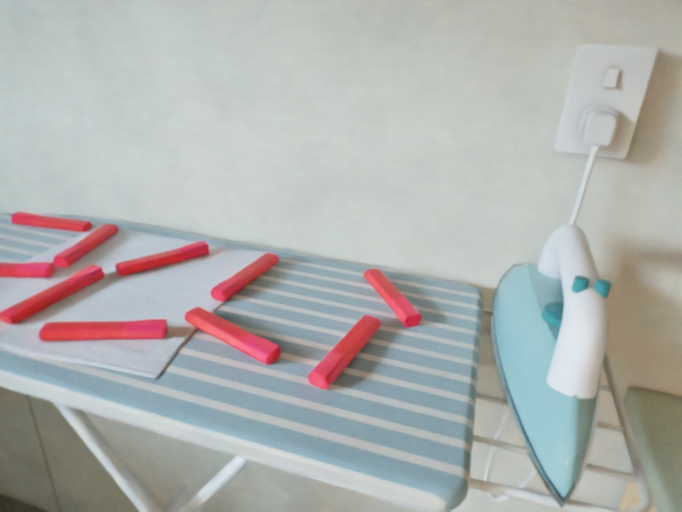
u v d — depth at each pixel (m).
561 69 0.550
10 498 1.303
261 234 0.751
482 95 0.584
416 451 0.396
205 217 0.769
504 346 0.513
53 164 0.814
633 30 0.517
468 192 0.635
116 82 0.719
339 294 0.610
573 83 0.524
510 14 0.544
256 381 0.460
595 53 0.508
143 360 0.477
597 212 0.599
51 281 0.602
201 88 0.684
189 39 0.661
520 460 0.780
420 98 0.606
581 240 0.475
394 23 0.581
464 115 0.599
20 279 0.602
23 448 1.191
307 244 0.735
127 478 0.713
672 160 0.554
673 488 0.521
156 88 0.704
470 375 0.485
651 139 0.552
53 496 1.240
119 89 0.722
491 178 0.620
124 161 0.771
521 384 0.452
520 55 0.556
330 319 0.560
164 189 0.770
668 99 0.533
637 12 0.510
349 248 0.717
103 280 0.610
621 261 0.614
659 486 0.532
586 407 0.397
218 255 0.687
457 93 0.591
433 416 0.431
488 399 0.482
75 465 1.155
